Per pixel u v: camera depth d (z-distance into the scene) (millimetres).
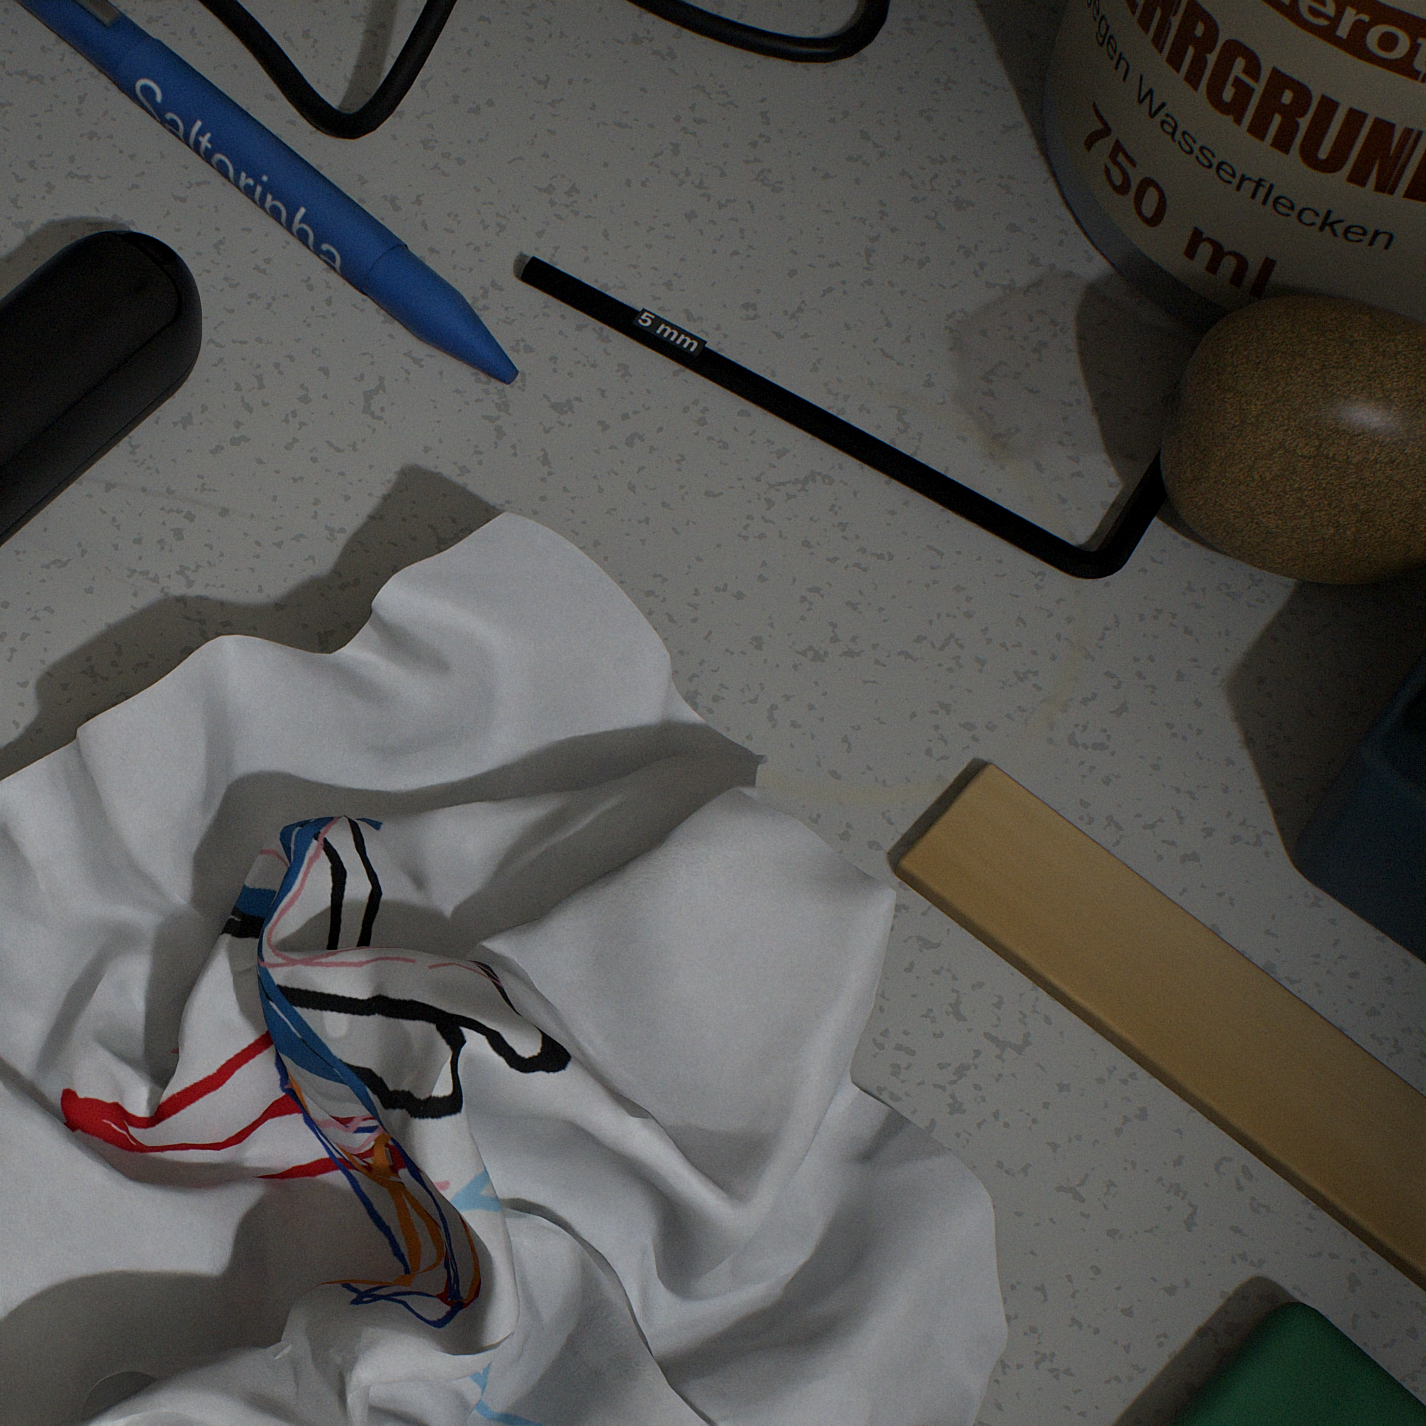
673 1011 428
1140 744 490
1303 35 458
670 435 514
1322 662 497
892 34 552
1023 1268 453
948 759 489
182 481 509
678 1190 412
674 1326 447
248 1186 447
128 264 496
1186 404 483
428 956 411
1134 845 482
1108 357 522
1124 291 528
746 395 513
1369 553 476
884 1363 430
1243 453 473
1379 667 497
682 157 539
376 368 519
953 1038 468
